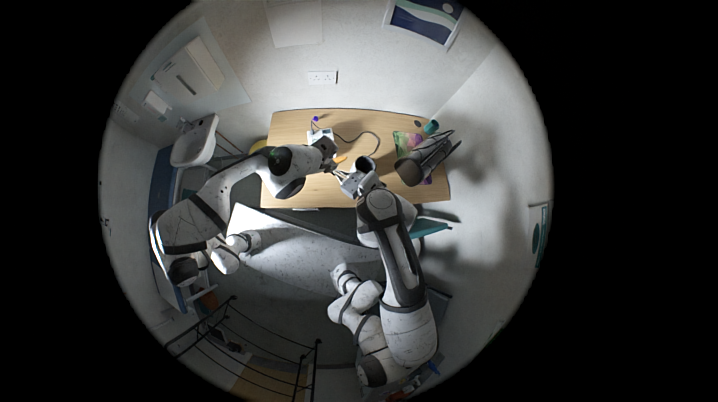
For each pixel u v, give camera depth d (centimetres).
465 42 18.6
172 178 80.7
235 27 24.4
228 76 48.7
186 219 18.4
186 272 18.1
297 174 33.2
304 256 80.2
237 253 53.8
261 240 82.1
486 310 20.1
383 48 40.0
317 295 124.4
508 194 28.2
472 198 52.8
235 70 46.8
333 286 75.9
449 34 19.8
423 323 13.3
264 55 42.9
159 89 31.8
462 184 60.9
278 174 30.4
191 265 20.2
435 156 55.7
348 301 42.4
